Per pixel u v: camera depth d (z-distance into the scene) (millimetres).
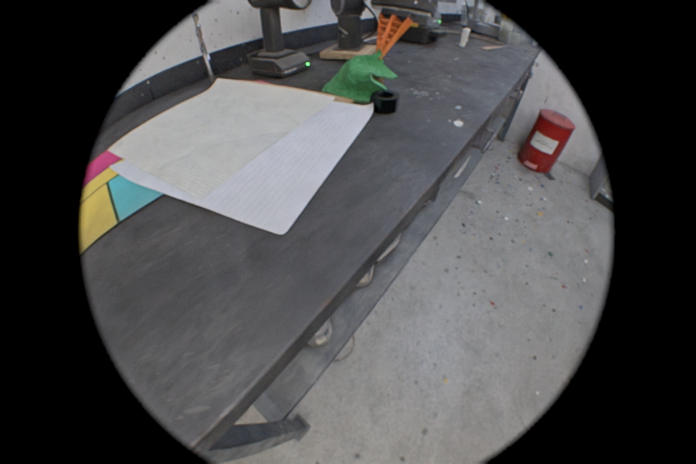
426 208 1218
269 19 461
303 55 547
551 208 1486
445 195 1281
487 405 809
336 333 827
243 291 183
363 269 208
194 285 187
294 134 331
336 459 722
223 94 458
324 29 783
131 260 203
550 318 1011
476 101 425
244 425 385
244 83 467
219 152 305
